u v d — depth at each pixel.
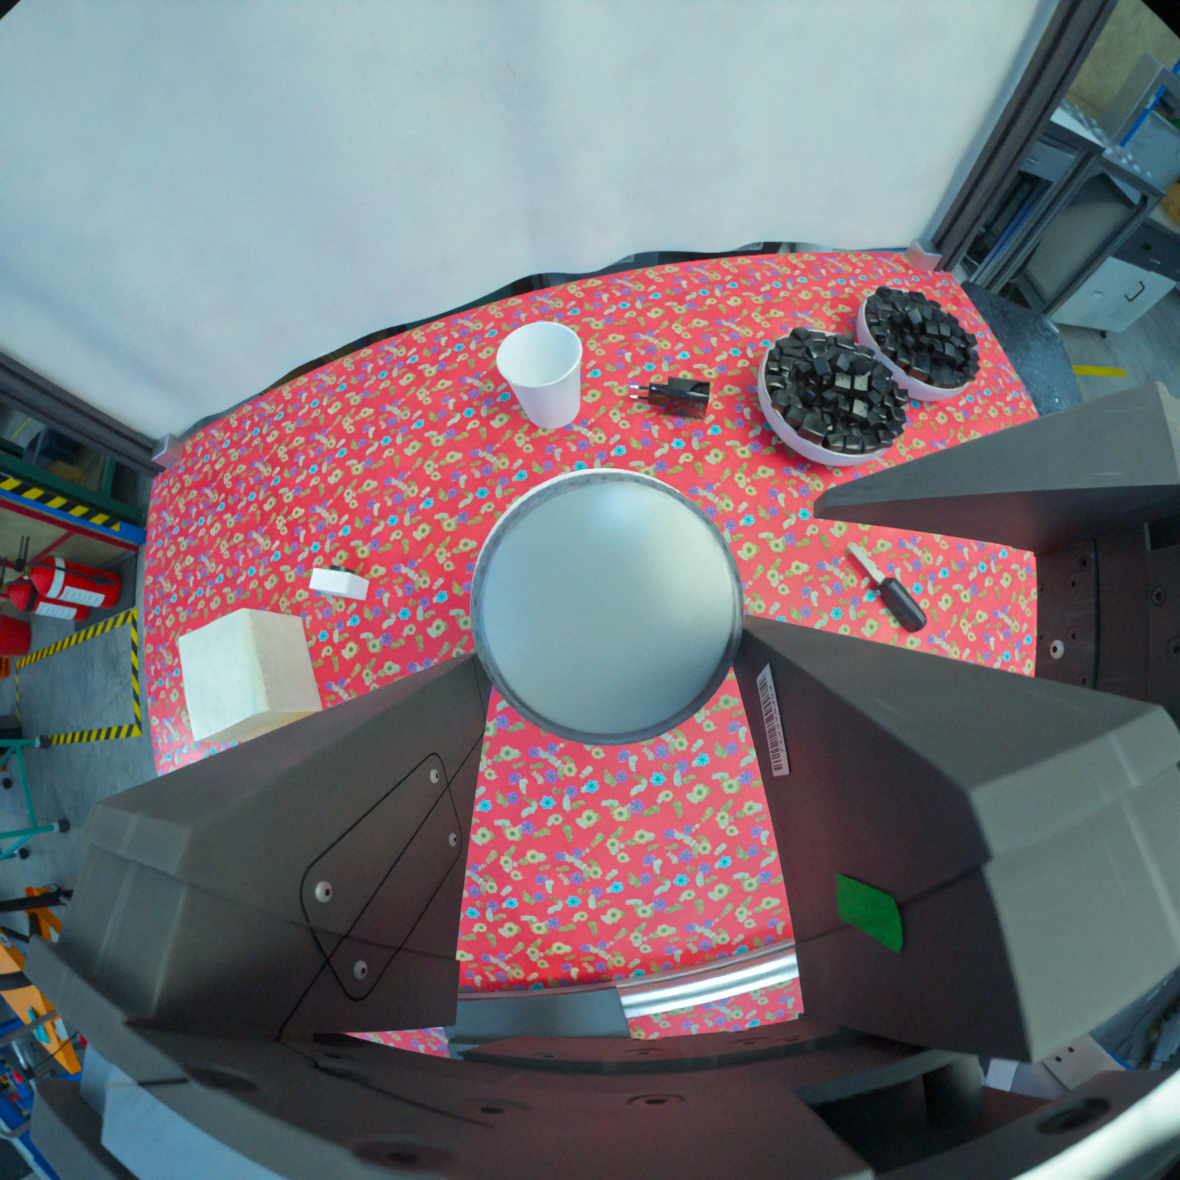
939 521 0.100
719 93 0.271
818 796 0.053
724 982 0.322
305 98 0.198
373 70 0.199
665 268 0.494
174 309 0.339
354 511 0.471
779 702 0.070
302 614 0.456
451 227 0.395
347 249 0.378
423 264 0.429
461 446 0.471
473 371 0.489
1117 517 0.065
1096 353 1.115
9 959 0.570
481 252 0.446
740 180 0.382
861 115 0.278
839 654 0.060
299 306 0.433
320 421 0.501
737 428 0.445
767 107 0.288
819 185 0.391
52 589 1.006
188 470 0.521
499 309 0.504
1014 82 0.172
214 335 0.404
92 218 0.189
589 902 0.378
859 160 0.337
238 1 0.092
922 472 0.089
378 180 0.307
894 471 0.094
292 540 0.474
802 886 0.060
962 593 0.391
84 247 0.206
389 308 0.484
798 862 0.062
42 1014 0.522
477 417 0.476
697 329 0.472
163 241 0.265
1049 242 0.853
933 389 0.375
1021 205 0.707
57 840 1.185
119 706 1.249
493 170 0.347
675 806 0.387
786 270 0.481
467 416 0.477
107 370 0.365
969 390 0.429
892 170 0.337
